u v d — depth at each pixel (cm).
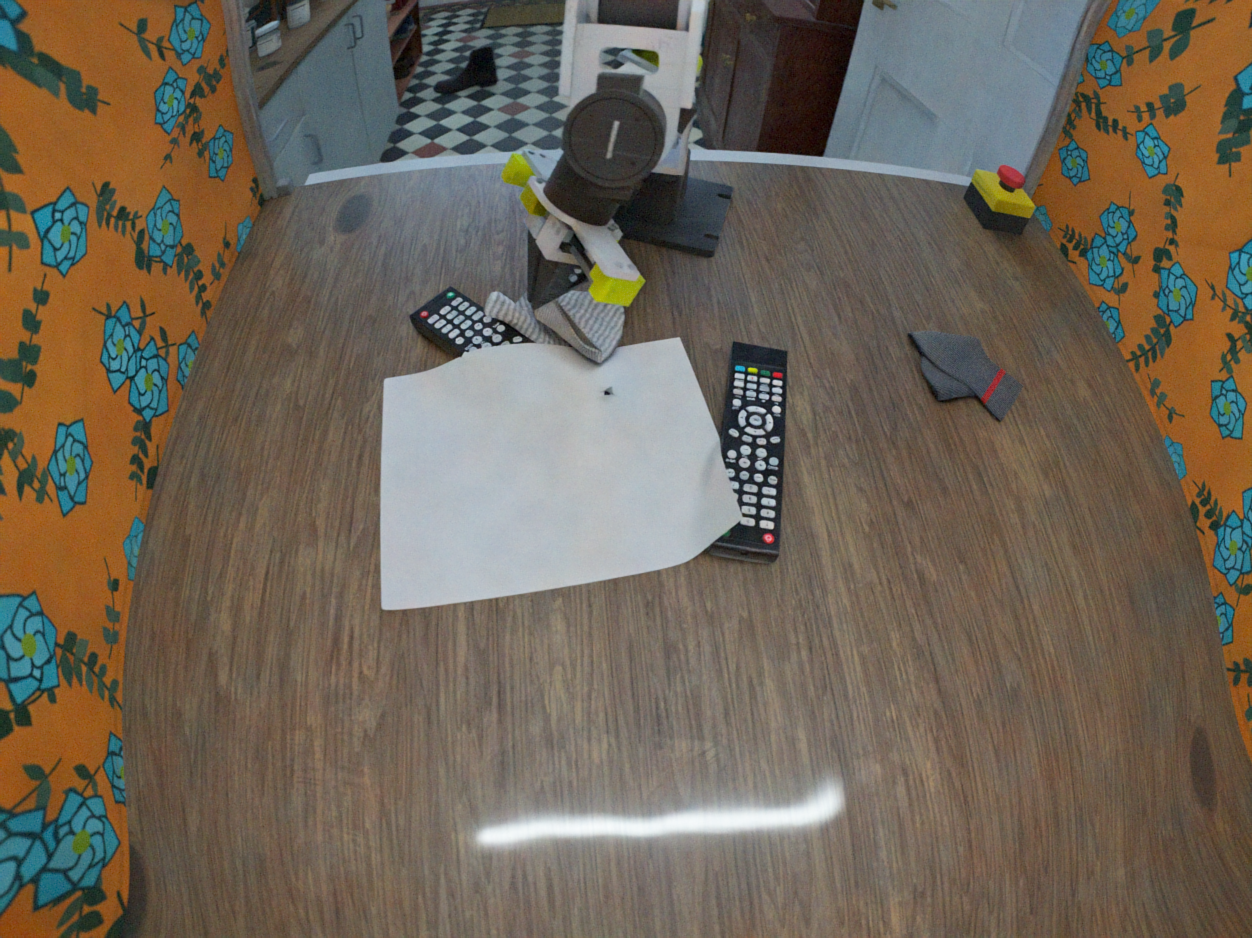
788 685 43.4
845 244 68.4
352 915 33.0
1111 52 47.1
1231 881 32.8
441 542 47.3
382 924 33.0
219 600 43.5
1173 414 55.7
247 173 62.8
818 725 42.0
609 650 44.1
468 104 244.9
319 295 60.1
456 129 233.1
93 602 36.3
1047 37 70.4
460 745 40.0
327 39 135.9
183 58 38.2
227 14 42.4
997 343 62.3
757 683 43.4
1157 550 50.4
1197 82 38.2
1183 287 50.0
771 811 38.9
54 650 29.0
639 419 53.4
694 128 240.0
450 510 48.8
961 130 104.7
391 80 207.9
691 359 57.9
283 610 43.7
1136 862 34.2
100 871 27.3
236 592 44.0
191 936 28.6
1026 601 47.3
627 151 33.3
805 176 75.1
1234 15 35.0
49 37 24.8
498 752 40.0
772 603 46.5
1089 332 65.4
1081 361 62.5
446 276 62.0
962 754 40.9
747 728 41.7
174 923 28.8
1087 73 53.8
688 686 43.1
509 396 52.4
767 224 69.1
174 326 51.0
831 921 34.8
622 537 48.5
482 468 50.8
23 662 25.0
